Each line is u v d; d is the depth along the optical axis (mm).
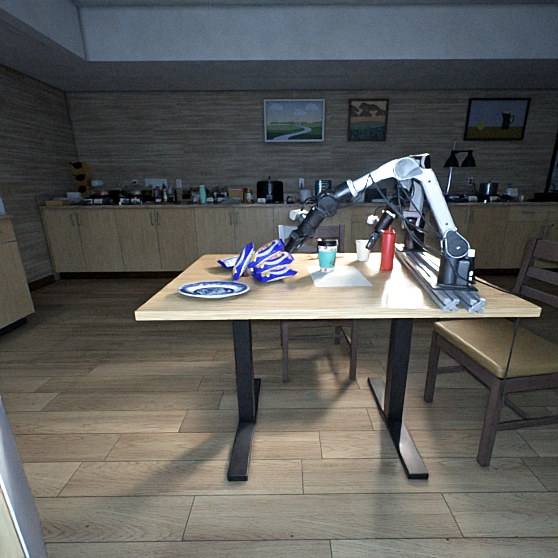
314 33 2996
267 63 3144
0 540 531
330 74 3467
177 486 1192
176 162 4258
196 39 3002
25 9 2332
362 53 3046
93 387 1785
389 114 4106
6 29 2416
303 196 3851
